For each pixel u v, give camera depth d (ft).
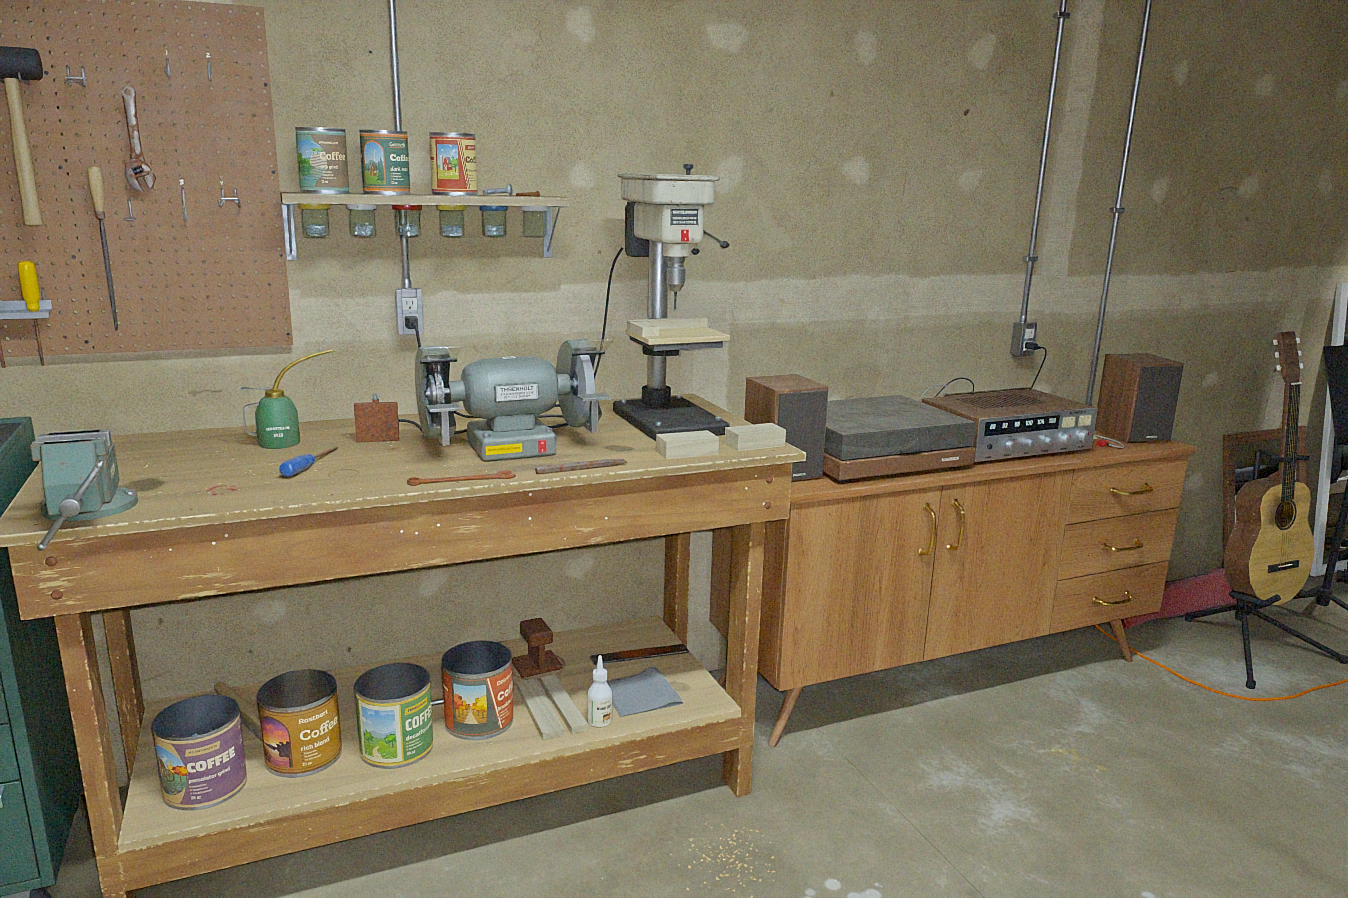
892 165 8.834
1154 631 10.740
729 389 8.791
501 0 7.128
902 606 8.317
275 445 6.557
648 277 8.182
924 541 8.215
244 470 6.099
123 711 6.911
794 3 8.037
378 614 8.040
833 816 7.502
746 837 7.239
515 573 8.438
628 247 7.533
